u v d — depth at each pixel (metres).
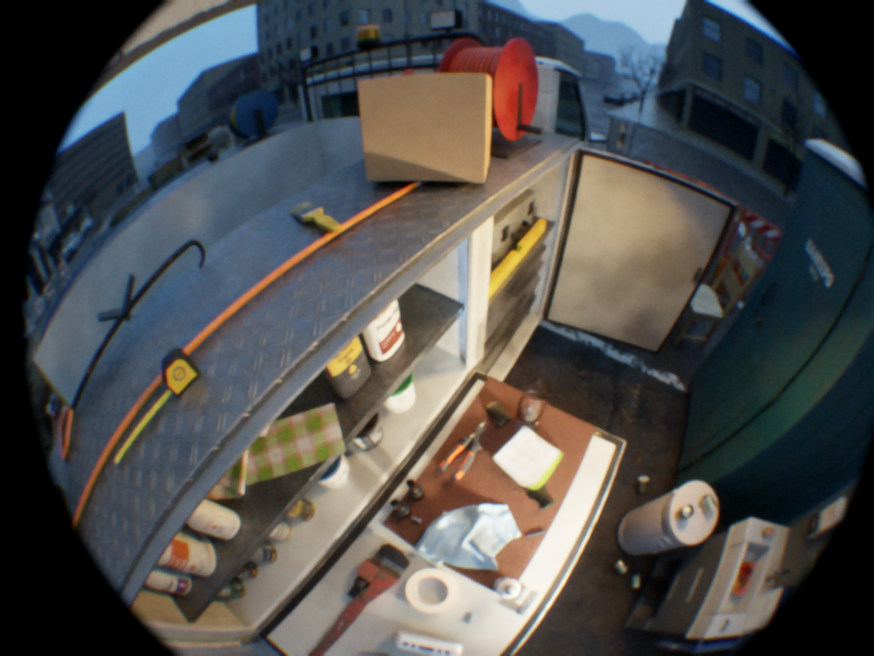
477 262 0.713
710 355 1.774
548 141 1.021
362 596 0.507
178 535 0.286
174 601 0.214
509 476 0.757
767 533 0.511
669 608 0.708
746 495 0.932
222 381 0.322
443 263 0.784
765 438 0.761
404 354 0.732
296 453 0.551
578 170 1.163
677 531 0.890
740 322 1.429
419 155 0.618
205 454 0.252
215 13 0.220
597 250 1.392
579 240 1.399
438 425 0.870
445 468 0.753
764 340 1.038
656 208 1.108
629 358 2.273
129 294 0.567
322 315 0.399
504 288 1.093
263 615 0.418
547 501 0.678
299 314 0.402
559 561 0.586
